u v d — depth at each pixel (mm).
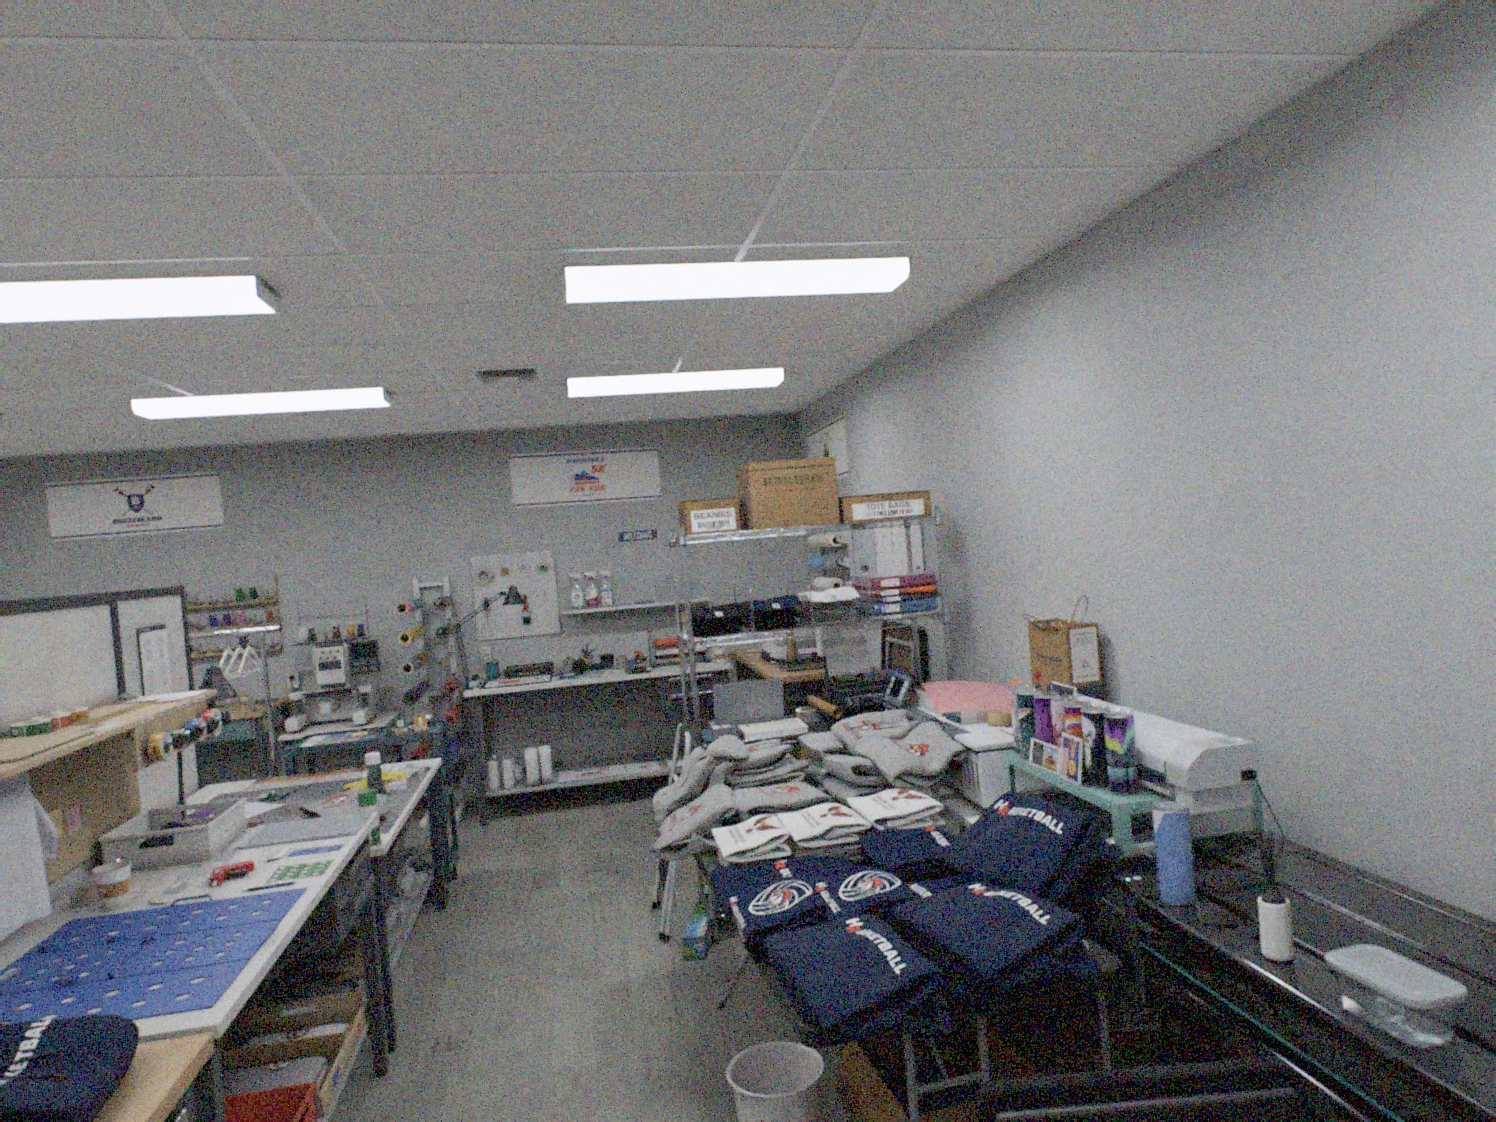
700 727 4186
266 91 1874
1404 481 2106
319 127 2042
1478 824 1999
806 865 2781
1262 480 2534
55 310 2972
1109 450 3232
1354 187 2170
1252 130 2464
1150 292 2939
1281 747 2549
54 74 1751
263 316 3476
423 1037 3575
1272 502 2505
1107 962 2151
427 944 4450
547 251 2991
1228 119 2396
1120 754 2434
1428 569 2065
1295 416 2402
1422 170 1999
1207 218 2659
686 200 2653
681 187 2553
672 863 4254
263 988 3646
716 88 2012
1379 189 2105
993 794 3154
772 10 1732
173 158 2134
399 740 4922
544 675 6794
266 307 3127
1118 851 2266
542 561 7169
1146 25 1895
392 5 1622
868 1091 2611
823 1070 2666
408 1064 3389
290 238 2698
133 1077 1678
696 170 2444
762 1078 2815
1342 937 1790
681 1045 3367
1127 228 3027
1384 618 2188
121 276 2906
